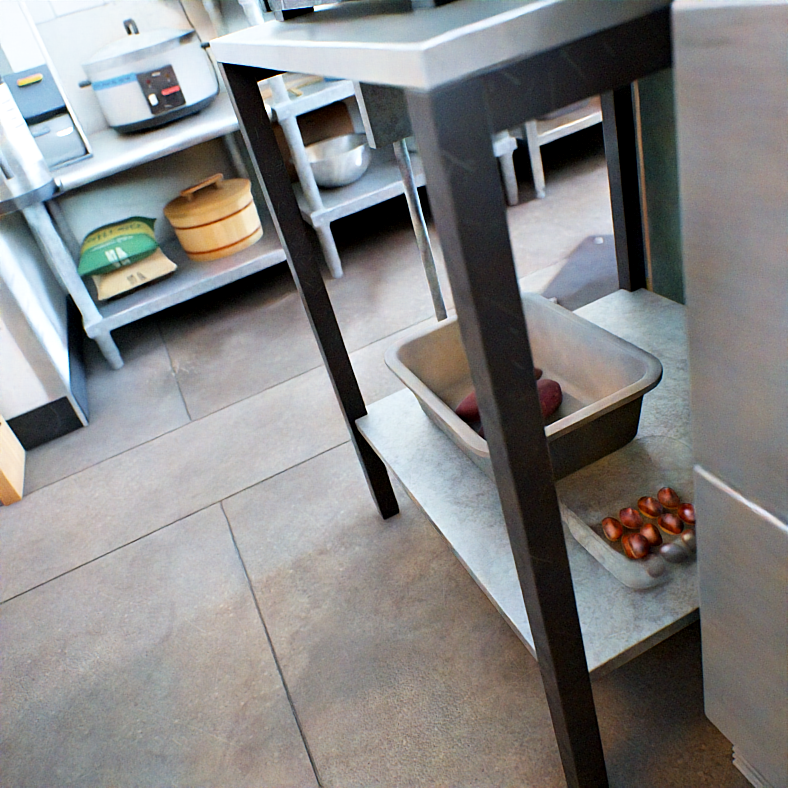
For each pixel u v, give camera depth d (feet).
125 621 4.054
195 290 6.939
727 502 1.587
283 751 3.131
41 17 7.174
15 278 5.971
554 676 2.175
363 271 7.491
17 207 5.362
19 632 4.202
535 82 1.362
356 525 4.232
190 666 3.661
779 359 1.263
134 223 7.241
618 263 4.220
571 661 2.166
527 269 6.533
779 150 1.082
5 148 5.201
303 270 3.386
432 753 2.952
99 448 5.784
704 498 1.663
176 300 6.908
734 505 1.567
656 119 3.714
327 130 8.189
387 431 3.674
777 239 1.156
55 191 5.570
